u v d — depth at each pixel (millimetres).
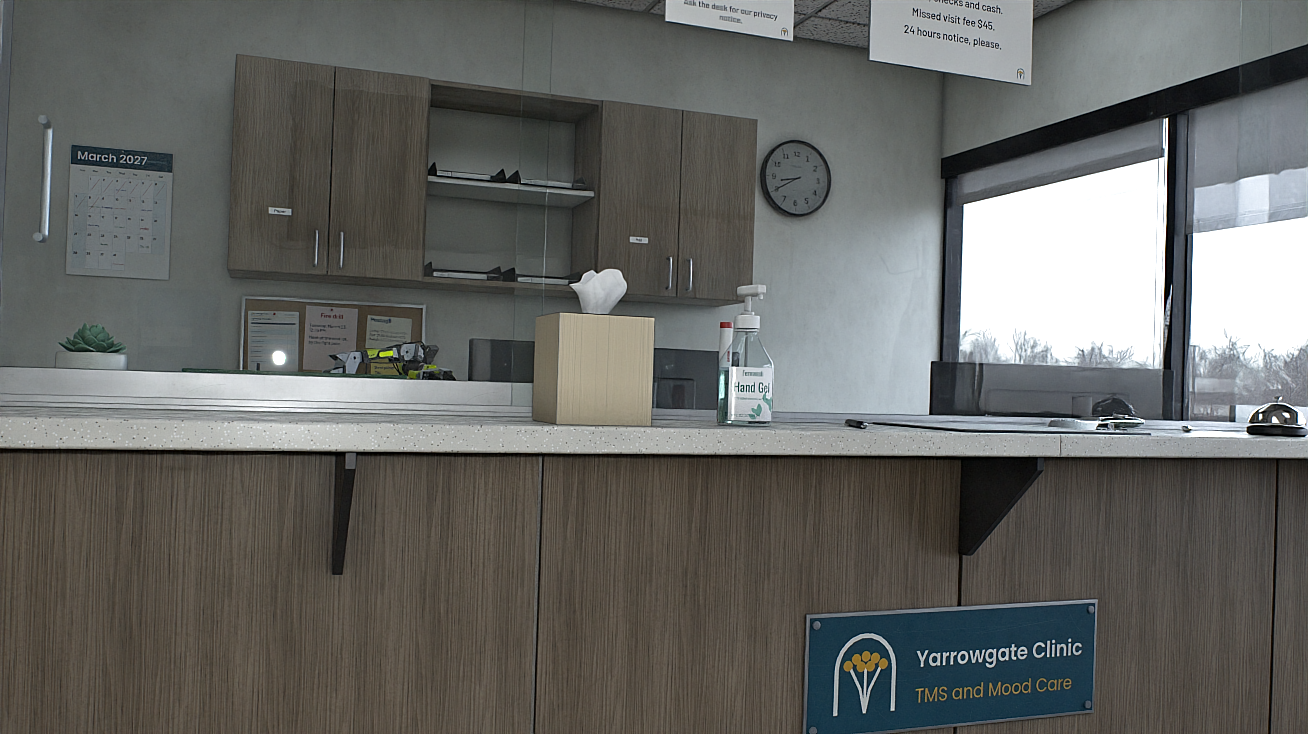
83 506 1187
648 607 1420
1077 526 1667
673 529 1432
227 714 1239
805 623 1500
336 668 1281
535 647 1378
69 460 1182
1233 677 1782
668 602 1430
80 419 1002
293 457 1265
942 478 1580
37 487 1171
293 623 1264
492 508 1347
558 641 1377
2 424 978
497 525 1349
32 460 1169
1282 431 1614
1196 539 1753
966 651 1590
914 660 1558
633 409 1231
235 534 1242
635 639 1413
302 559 1268
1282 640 1821
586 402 1211
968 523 1568
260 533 1252
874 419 1591
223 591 1238
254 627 1249
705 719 1448
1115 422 1638
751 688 1472
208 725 1232
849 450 1287
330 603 1279
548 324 1247
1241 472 1788
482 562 1343
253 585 1249
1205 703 1760
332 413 1312
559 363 1201
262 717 1252
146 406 1250
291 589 1264
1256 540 1800
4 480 1160
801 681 1499
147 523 1210
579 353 1209
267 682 1254
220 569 1236
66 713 1181
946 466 1582
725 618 1458
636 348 1232
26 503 1167
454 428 1123
